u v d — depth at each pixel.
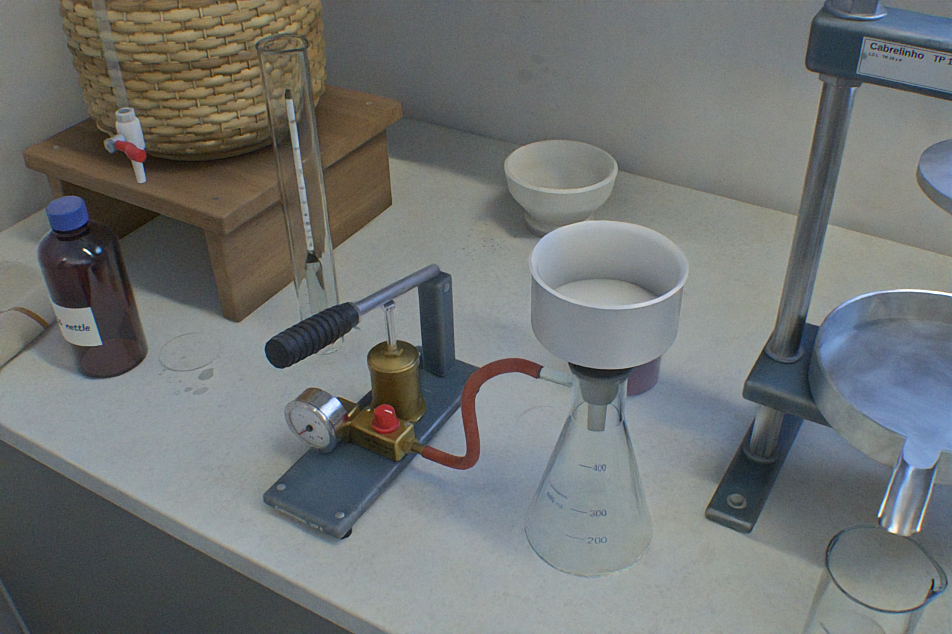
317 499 0.769
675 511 0.779
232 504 0.792
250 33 0.892
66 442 0.853
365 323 0.991
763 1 1.055
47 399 0.901
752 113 1.135
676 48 1.140
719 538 0.755
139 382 0.920
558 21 1.203
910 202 1.090
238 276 0.969
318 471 0.794
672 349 0.949
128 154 0.777
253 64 0.913
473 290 1.036
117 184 0.956
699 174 1.216
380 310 1.009
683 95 1.169
